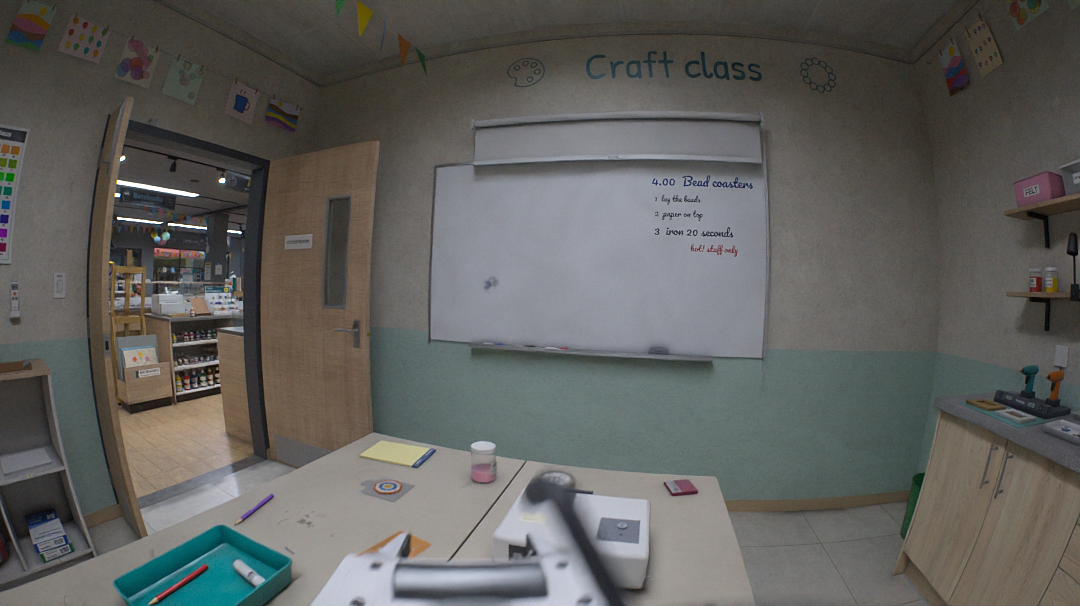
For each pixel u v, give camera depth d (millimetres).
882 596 1082
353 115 2703
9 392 691
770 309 2053
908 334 1821
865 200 1881
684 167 2140
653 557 736
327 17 2012
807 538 1692
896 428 1837
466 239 2466
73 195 1063
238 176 4226
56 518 762
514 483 1091
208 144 1887
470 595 138
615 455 2282
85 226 1162
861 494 1890
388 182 2621
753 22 1983
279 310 2360
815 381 1987
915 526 1145
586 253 2289
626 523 722
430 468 1151
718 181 2095
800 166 1981
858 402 1913
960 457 969
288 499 843
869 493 1874
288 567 548
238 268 13303
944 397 1152
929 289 1774
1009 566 510
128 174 4205
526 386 2406
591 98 2271
